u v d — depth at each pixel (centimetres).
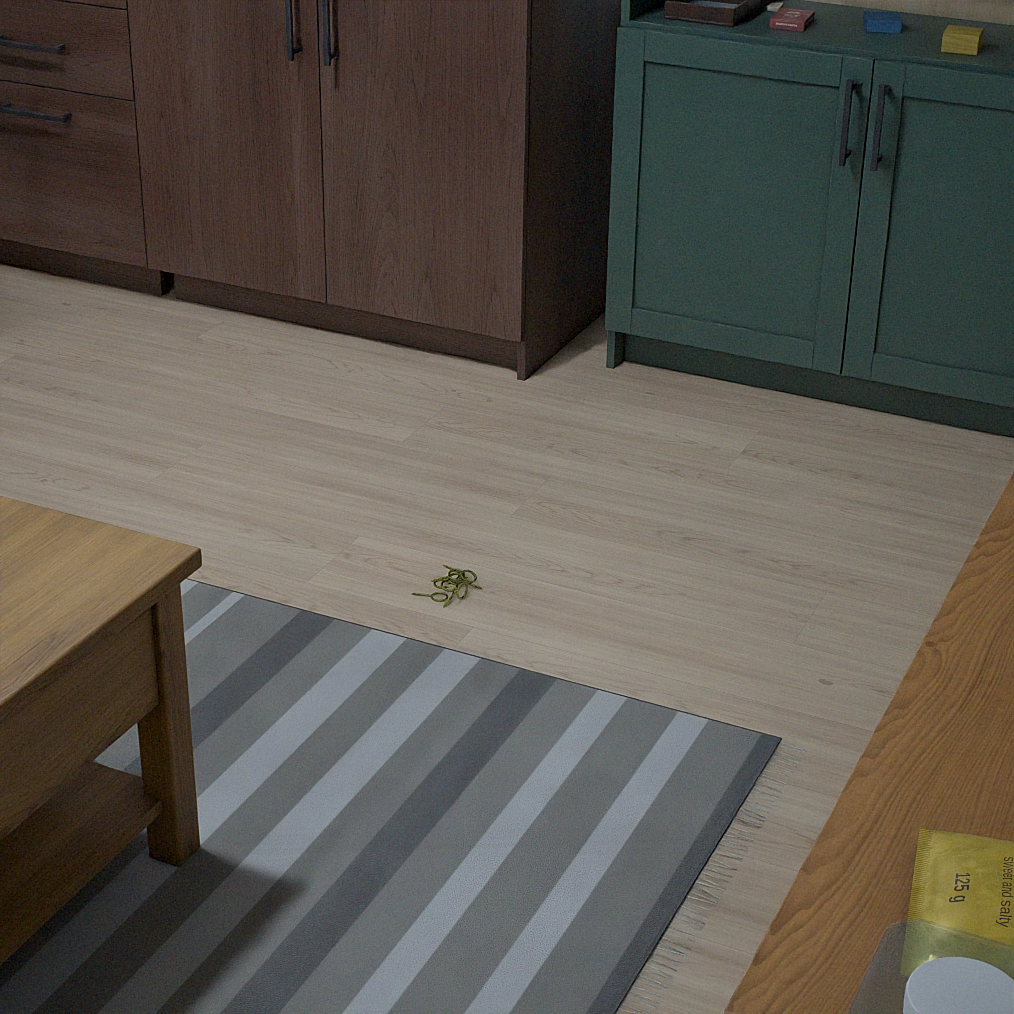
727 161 362.9
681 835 256.0
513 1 351.8
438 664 292.6
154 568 227.0
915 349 362.6
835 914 163.4
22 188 421.2
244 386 383.7
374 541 327.7
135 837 253.7
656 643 299.9
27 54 405.1
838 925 162.1
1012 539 223.3
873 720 281.9
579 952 235.1
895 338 363.4
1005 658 200.2
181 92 392.2
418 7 360.7
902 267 356.8
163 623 231.3
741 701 285.8
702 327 379.2
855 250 358.5
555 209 383.6
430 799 262.2
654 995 229.2
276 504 339.1
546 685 287.9
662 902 243.7
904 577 319.7
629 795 263.7
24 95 410.1
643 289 382.2
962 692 194.3
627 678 290.9
